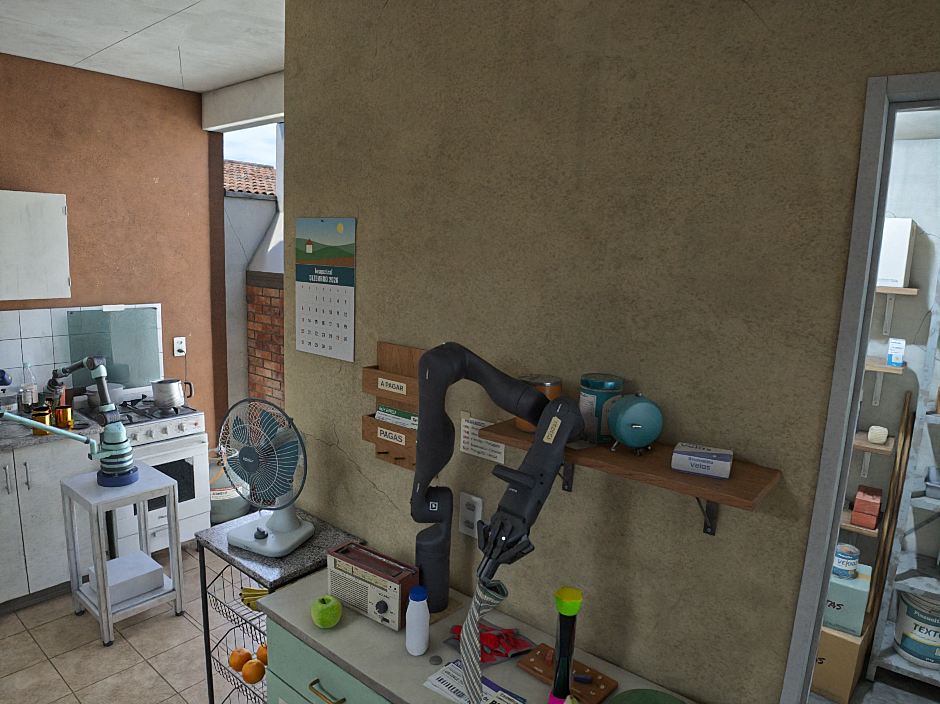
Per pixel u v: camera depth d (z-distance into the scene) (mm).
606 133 1301
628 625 1390
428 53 1584
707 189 1182
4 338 3064
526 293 1472
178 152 3654
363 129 1765
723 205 1166
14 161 2995
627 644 1396
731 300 1176
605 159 1309
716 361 1207
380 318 1801
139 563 2894
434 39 1566
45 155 3101
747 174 1133
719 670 1263
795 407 1123
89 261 3348
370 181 1768
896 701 2469
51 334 3238
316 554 1837
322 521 2062
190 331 3875
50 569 2880
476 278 1562
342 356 1921
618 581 1395
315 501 2103
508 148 1460
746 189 1137
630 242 1294
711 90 1156
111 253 3435
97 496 2587
